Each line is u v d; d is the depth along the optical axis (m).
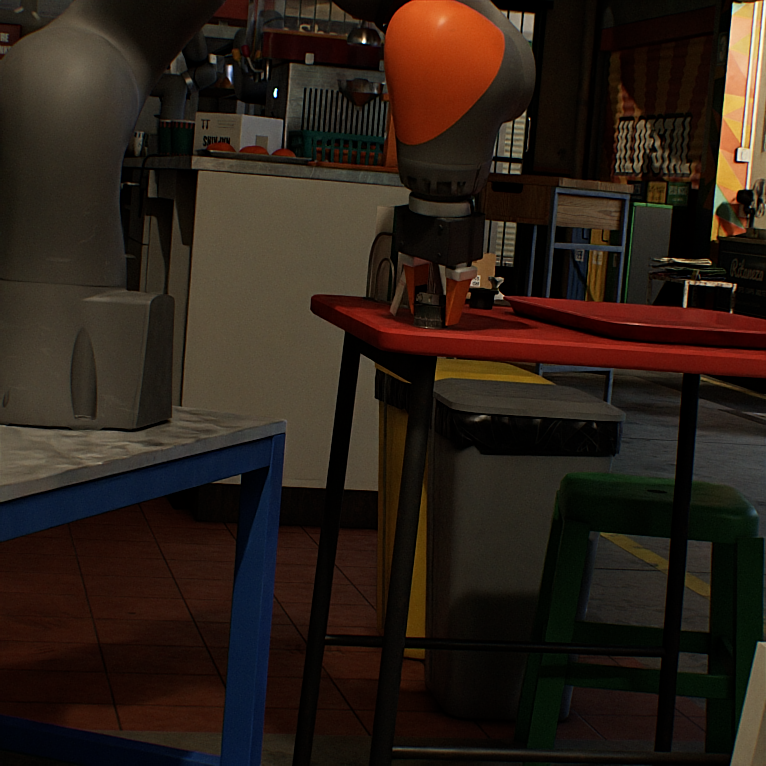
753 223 12.206
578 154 14.947
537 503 3.119
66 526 4.592
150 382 2.138
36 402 2.079
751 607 2.726
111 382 2.113
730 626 3.007
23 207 2.077
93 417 2.112
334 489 2.554
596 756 2.129
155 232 5.912
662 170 13.572
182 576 4.126
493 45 1.952
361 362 4.855
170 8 2.123
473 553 3.118
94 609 3.745
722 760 2.156
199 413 2.326
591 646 2.657
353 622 3.820
